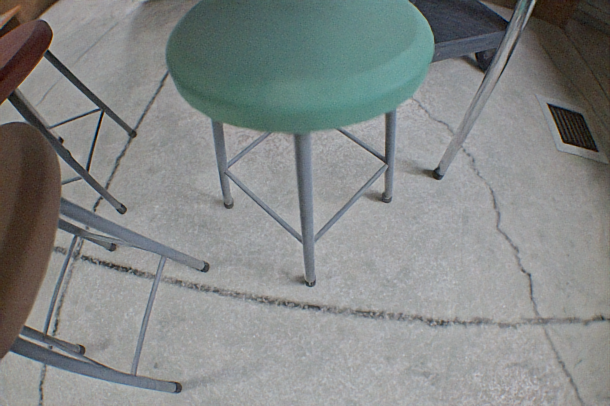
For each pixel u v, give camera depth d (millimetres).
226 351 526
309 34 257
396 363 506
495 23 727
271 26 267
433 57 660
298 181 347
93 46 1094
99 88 924
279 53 244
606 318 492
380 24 266
